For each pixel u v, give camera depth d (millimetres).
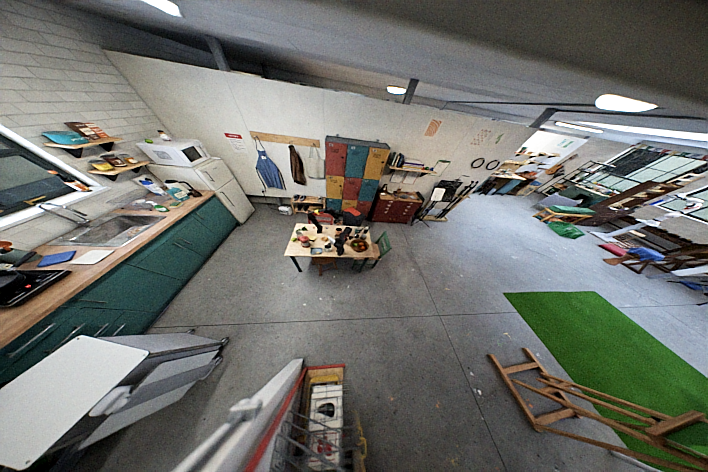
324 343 1589
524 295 2388
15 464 566
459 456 1169
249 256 2260
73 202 1289
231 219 2454
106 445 1014
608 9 328
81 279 1030
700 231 3666
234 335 1540
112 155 1425
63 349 799
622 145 4766
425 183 2911
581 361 1783
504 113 3715
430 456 1152
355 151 2028
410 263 2577
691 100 441
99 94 1400
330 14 308
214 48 1423
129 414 765
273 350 1492
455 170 2683
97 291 1105
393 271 2404
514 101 1959
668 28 353
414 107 1866
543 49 374
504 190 5421
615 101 941
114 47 1469
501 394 1472
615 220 4795
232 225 2487
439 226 3556
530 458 1207
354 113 1894
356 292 2059
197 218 1855
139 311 1372
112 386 730
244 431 468
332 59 1445
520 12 327
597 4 322
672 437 843
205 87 1637
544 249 3419
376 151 2040
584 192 5113
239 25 980
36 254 1089
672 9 331
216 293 1815
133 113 1634
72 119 1270
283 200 3285
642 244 4241
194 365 1064
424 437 1215
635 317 2359
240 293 1851
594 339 2004
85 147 1344
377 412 1281
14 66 1035
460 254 2917
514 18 333
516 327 1989
